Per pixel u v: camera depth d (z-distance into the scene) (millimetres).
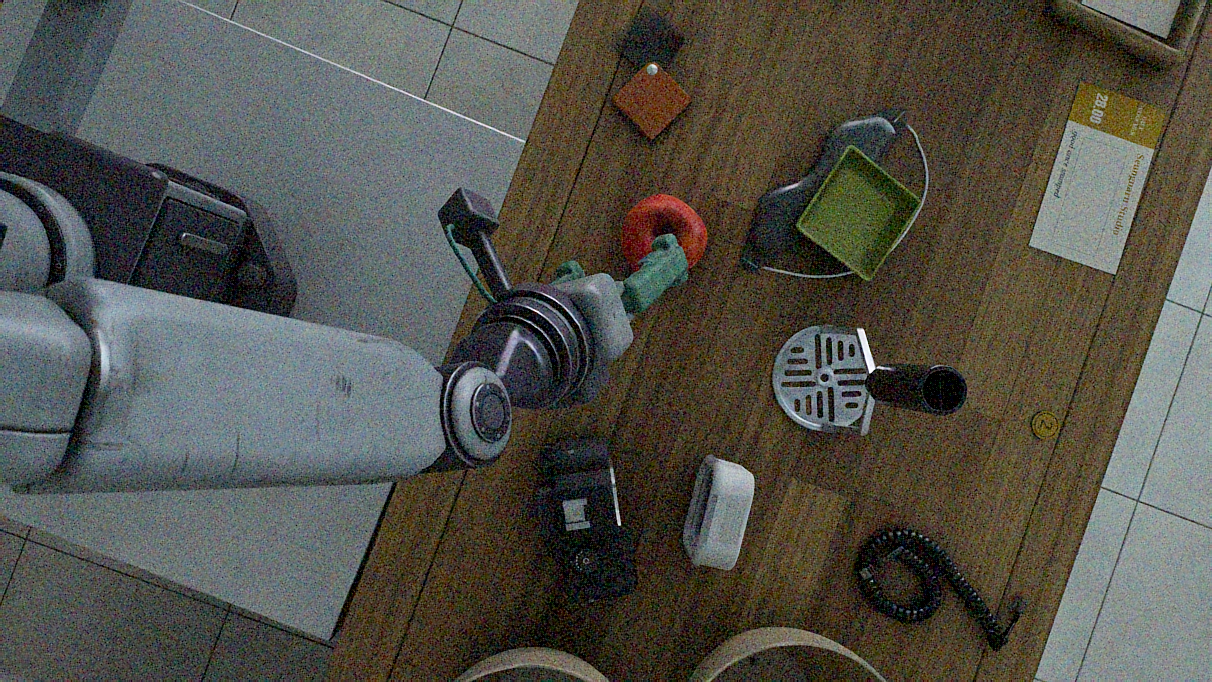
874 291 657
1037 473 660
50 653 1512
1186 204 670
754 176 655
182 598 1524
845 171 641
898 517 654
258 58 741
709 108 655
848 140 648
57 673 1512
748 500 566
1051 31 668
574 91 650
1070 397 662
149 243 545
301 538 734
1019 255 663
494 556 640
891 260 658
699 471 639
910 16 663
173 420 208
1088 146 666
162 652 1520
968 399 659
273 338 242
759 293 653
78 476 187
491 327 379
